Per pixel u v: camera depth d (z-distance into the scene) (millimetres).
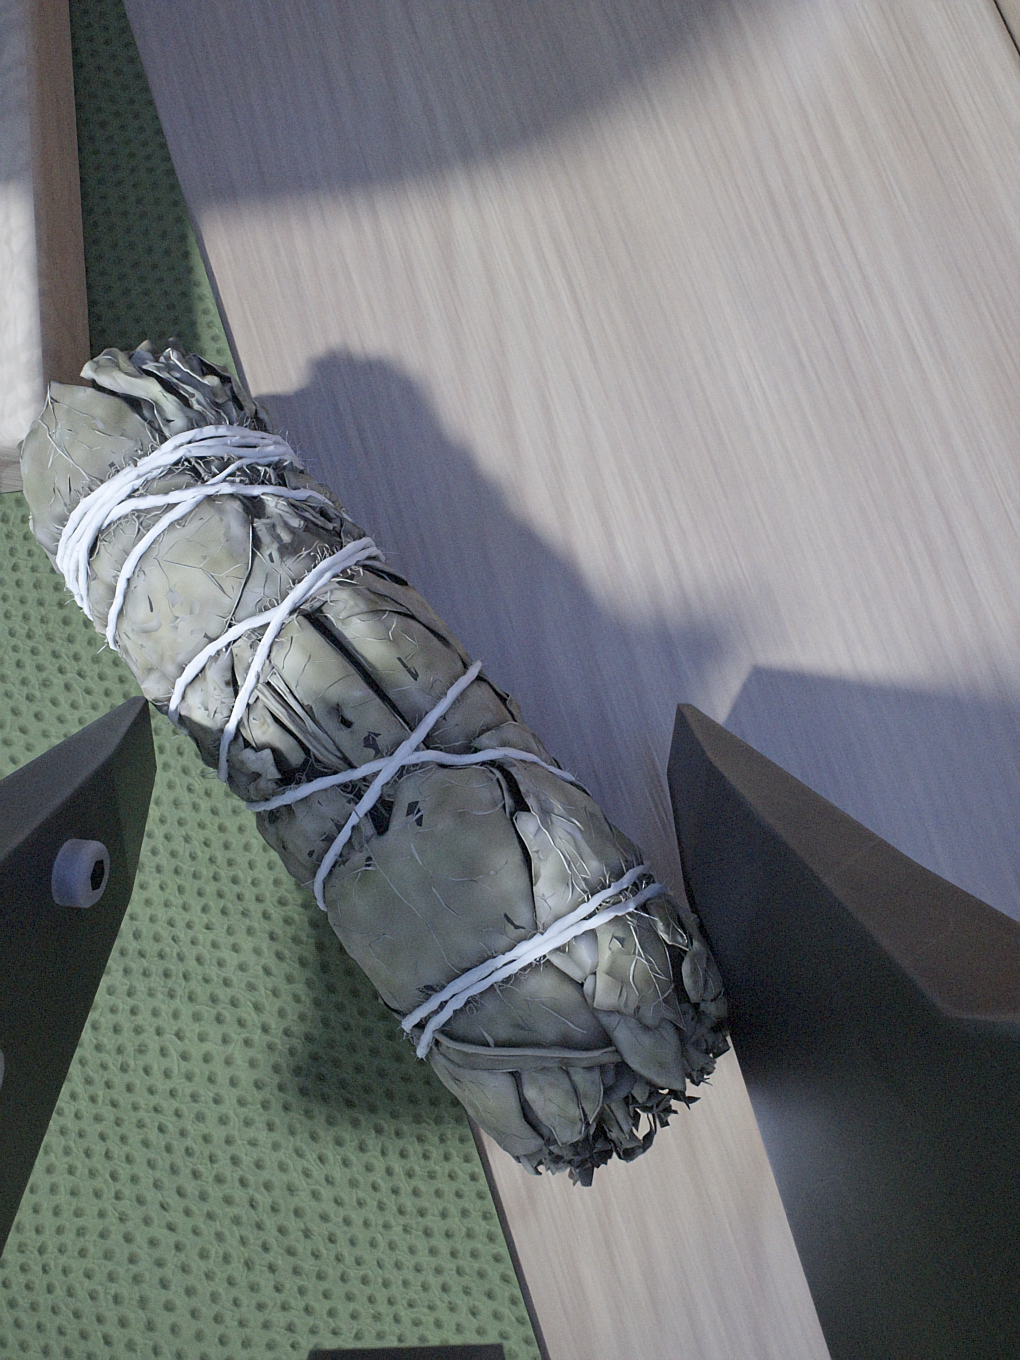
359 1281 129
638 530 146
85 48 158
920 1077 78
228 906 136
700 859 116
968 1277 73
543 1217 131
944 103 158
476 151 157
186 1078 133
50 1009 99
